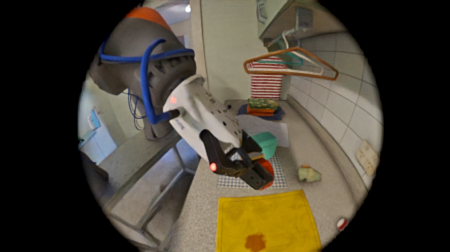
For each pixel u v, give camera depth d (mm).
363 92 251
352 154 316
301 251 166
